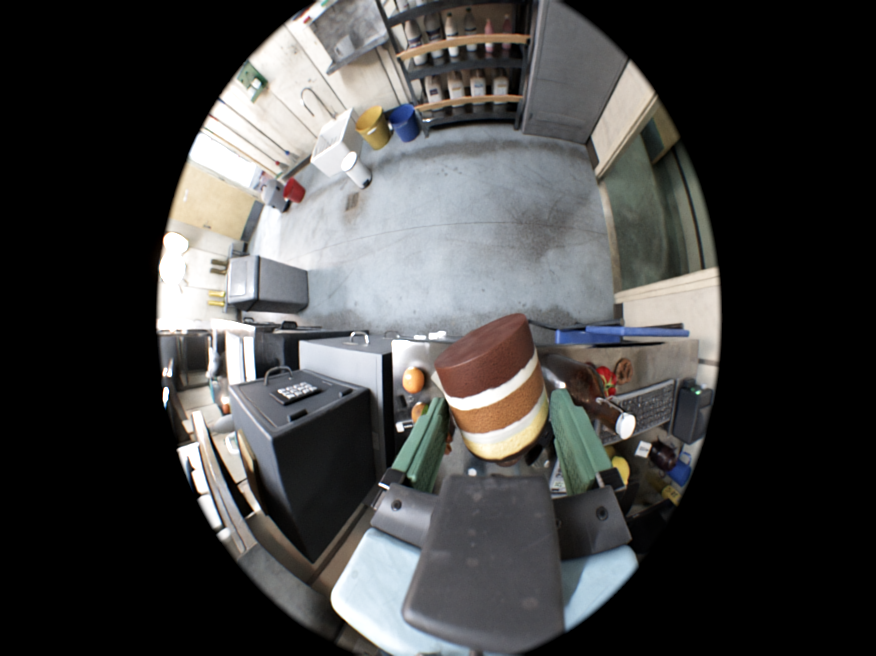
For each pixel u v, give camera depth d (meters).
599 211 0.952
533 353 0.111
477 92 0.946
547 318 1.065
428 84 0.921
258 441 0.217
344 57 0.695
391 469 0.078
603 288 0.954
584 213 0.990
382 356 0.545
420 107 0.996
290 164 1.629
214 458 0.134
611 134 0.623
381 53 0.756
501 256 1.147
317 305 1.537
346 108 1.189
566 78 0.541
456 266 1.219
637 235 0.848
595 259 0.972
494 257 1.159
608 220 0.929
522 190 1.113
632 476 0.289
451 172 1.244
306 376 0.550
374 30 0.562
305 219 1.663
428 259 1.268
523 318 0.119
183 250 0.875
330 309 1.487
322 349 0.608
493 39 0.483
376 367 0.546
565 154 1.015
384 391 0.553
